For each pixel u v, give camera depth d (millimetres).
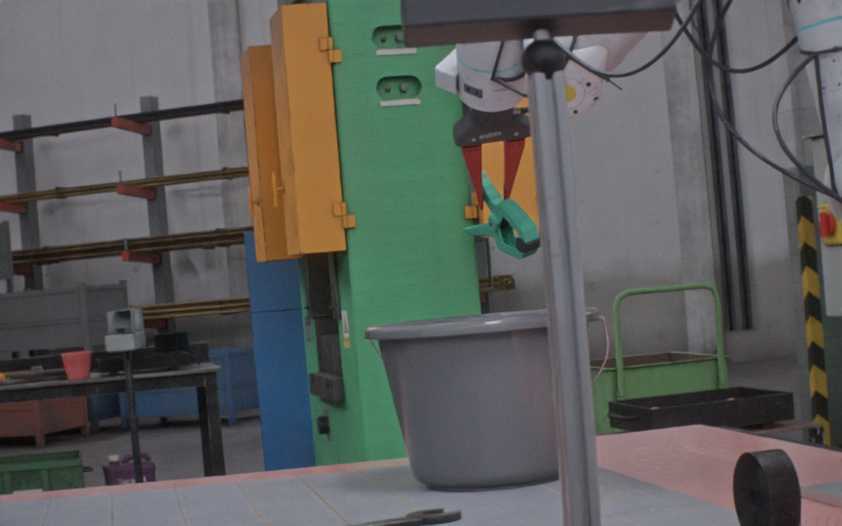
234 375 13319
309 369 5703
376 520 2158
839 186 1939
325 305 5503
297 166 4762
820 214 3525
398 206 4827
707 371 7213
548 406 2348
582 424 1018
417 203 4839
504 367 2315
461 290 4862
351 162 4800
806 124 8196
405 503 2299
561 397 1016
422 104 4847
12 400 5837
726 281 15395
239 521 2248
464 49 2270
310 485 2596
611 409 3501
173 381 5951
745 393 3551
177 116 16180
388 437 4809
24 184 17016
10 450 12388
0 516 2472
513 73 2289
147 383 5933
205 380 5974
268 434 6334
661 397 3542
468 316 2621
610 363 7874
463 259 4865
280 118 4922
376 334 2382
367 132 4811
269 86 5518
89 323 13413
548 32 1024
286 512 2304
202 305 15770
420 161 4843
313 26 4779
